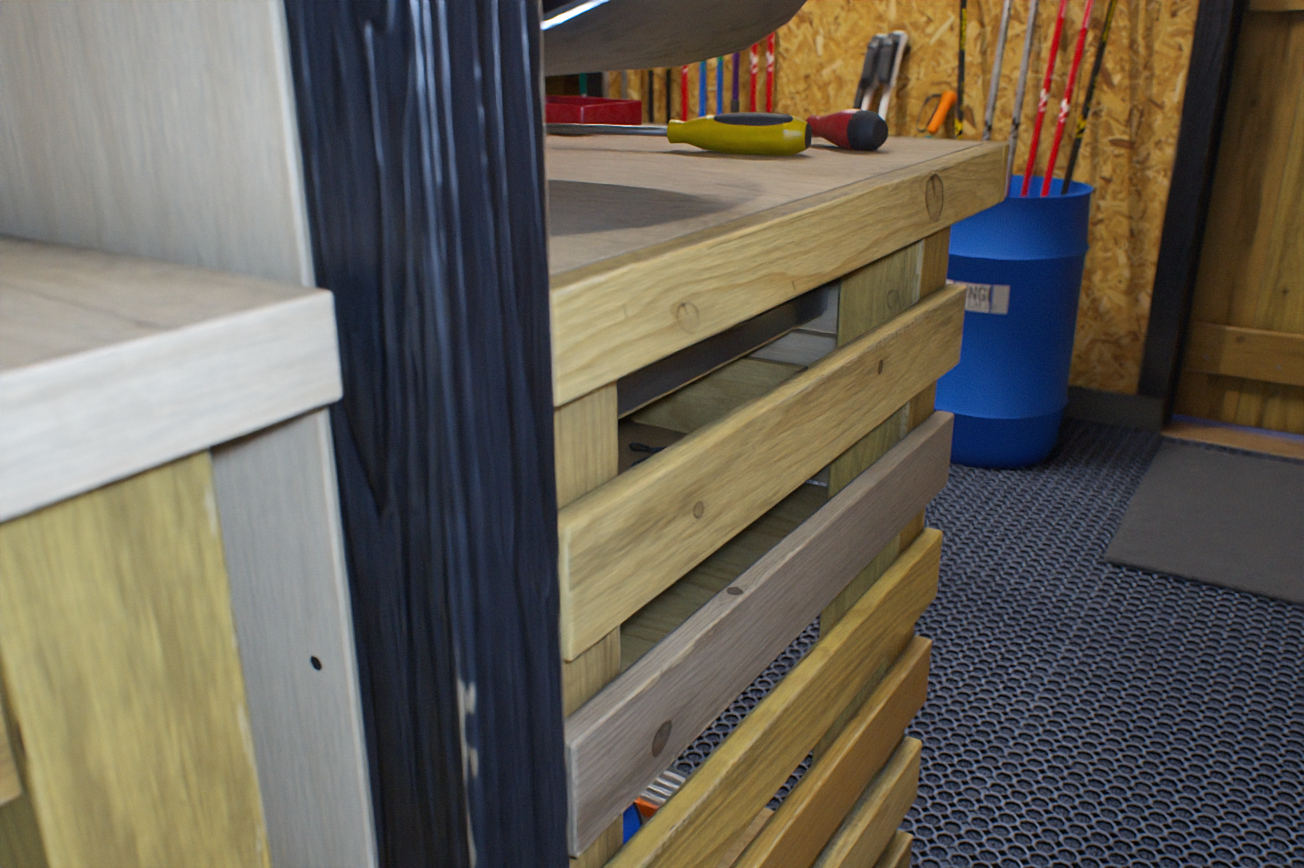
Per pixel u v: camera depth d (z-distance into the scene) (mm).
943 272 939
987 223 2376
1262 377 2708
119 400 293
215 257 399
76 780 338
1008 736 1613
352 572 410
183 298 337
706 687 652
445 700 403
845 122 869
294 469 411
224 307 327
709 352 825
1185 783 1513
